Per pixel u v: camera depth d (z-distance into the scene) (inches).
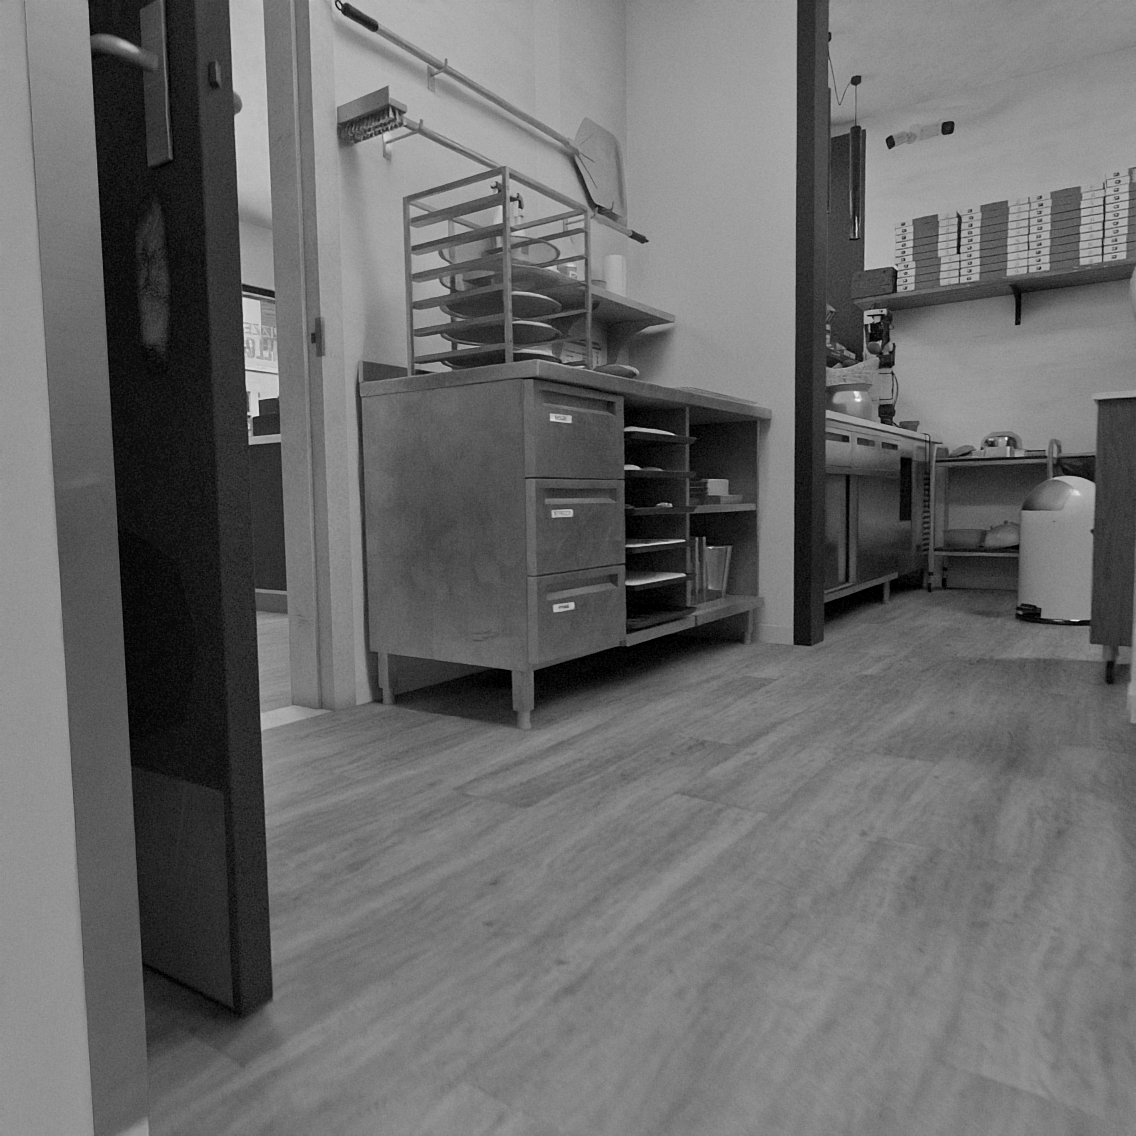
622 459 90.65
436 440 84.53
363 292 91.50
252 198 250.25
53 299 22.35
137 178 35.56
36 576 22.28
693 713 86.56
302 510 89.46
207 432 34.17
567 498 84.15
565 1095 31.44
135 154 35.51
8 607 21.75
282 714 88.67
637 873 49.91
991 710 85.98
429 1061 33.45
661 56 130.97
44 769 22.59
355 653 92.15
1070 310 181.37
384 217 93.64
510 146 111.38
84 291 22.99
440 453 84.34
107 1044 24.15
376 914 45.42
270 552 170.68
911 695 92.86
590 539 85.93
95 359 23.28
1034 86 182.25
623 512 91.17
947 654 116.11
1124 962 39.72
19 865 22.16
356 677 92.38
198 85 32.92
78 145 22.74
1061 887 47.34
